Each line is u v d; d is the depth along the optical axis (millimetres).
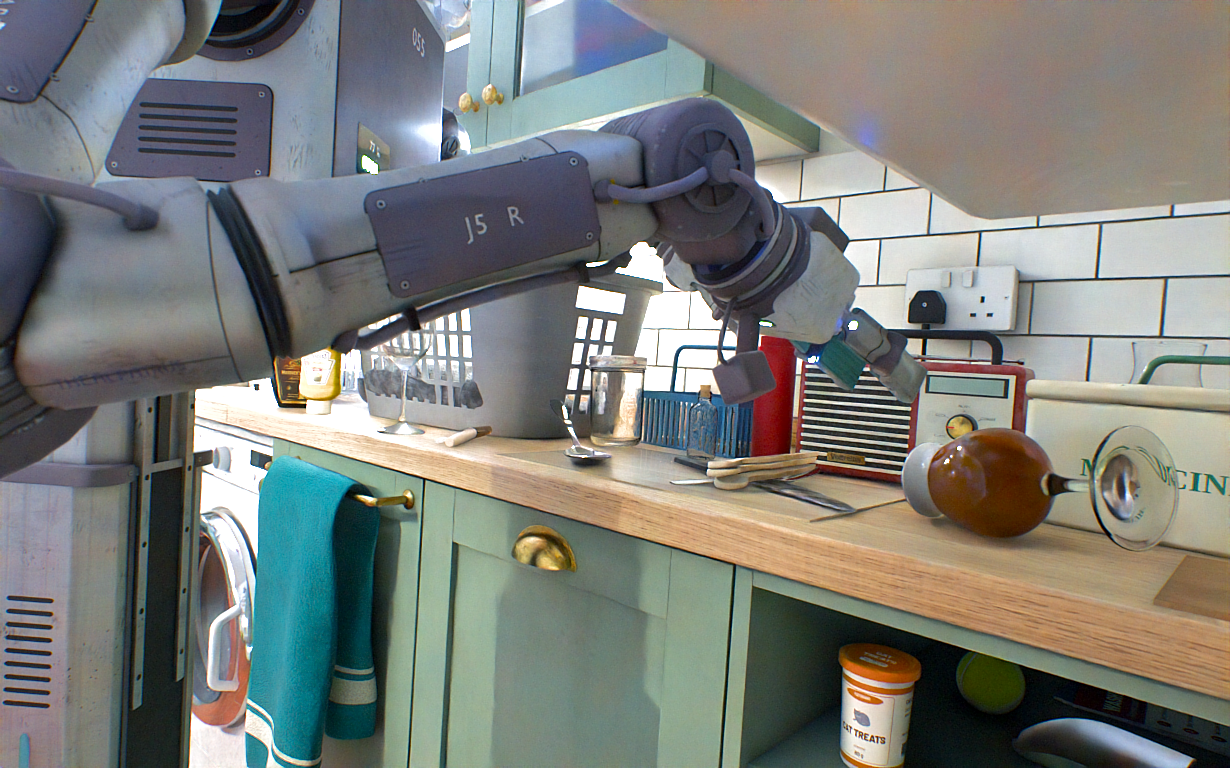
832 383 918
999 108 227
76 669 609
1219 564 539
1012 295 1002
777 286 405
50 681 605
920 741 702
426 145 738
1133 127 236
